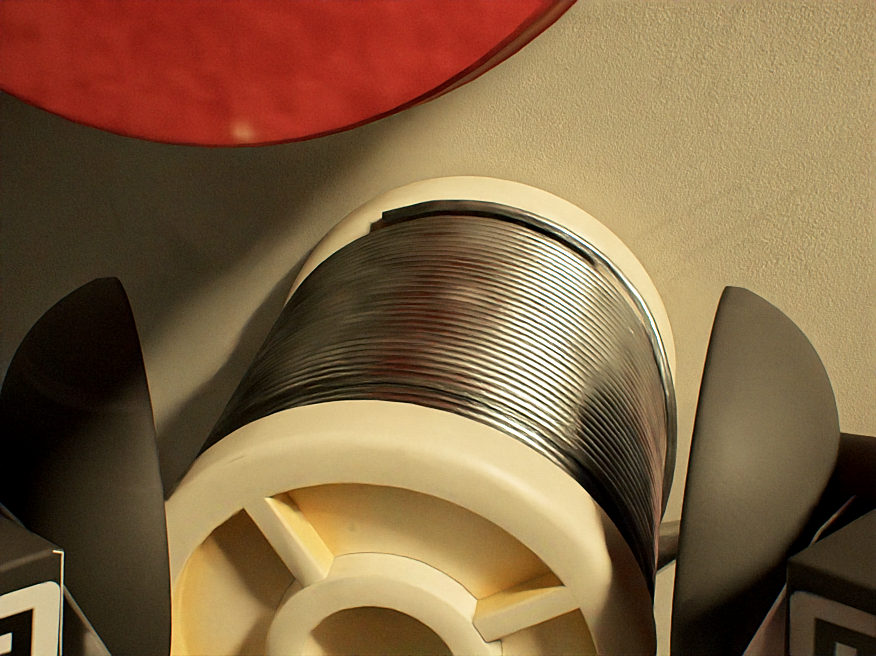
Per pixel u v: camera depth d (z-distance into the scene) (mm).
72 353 133
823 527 132
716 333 135
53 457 129
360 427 136
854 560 112
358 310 162
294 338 163
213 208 201
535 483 136
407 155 193
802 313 194
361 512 143
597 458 149
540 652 147
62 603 113
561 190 191
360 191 196
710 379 132
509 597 142
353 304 163
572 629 145
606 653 141
